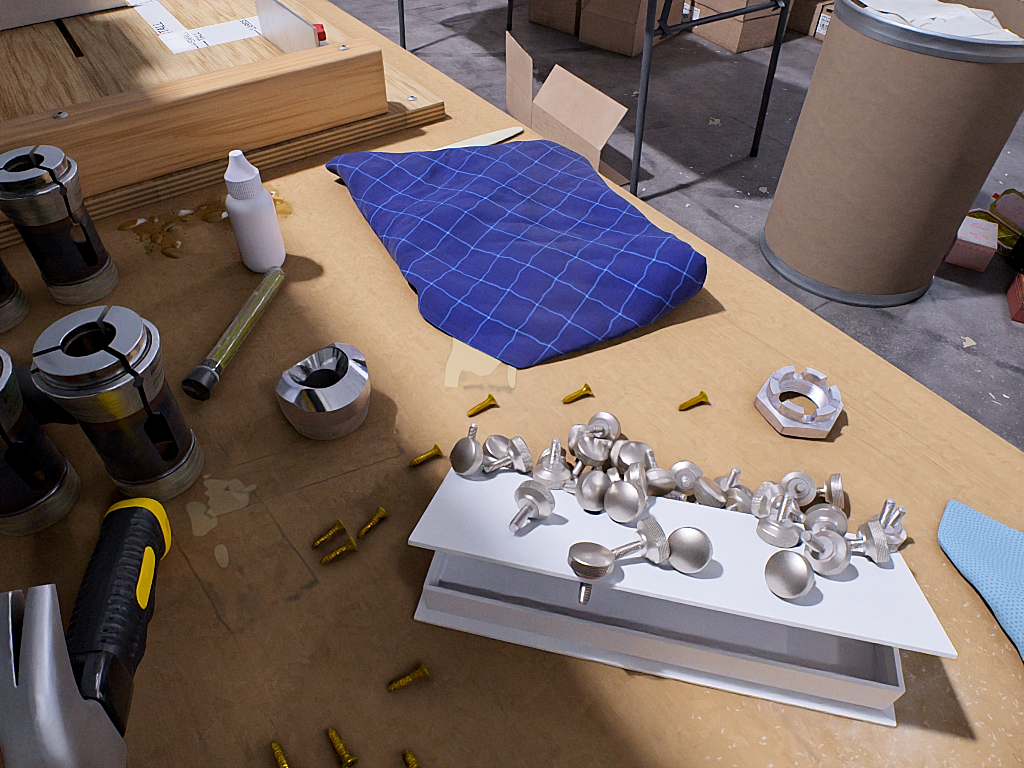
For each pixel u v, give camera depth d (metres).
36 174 0.426
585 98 2.296
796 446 0.405
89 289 0.488
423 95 0.704
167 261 0.531
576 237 0.507
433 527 0.302
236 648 0.318
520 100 2.591
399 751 0.288
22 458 0.378
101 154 0.548
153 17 0.874
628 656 0.315
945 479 0.388
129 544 0.304
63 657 0.223
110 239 0.552
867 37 1.533
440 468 0.393
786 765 0.284
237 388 0.436
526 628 0.319
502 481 0.346
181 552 0.353
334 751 0.288
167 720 0.295
